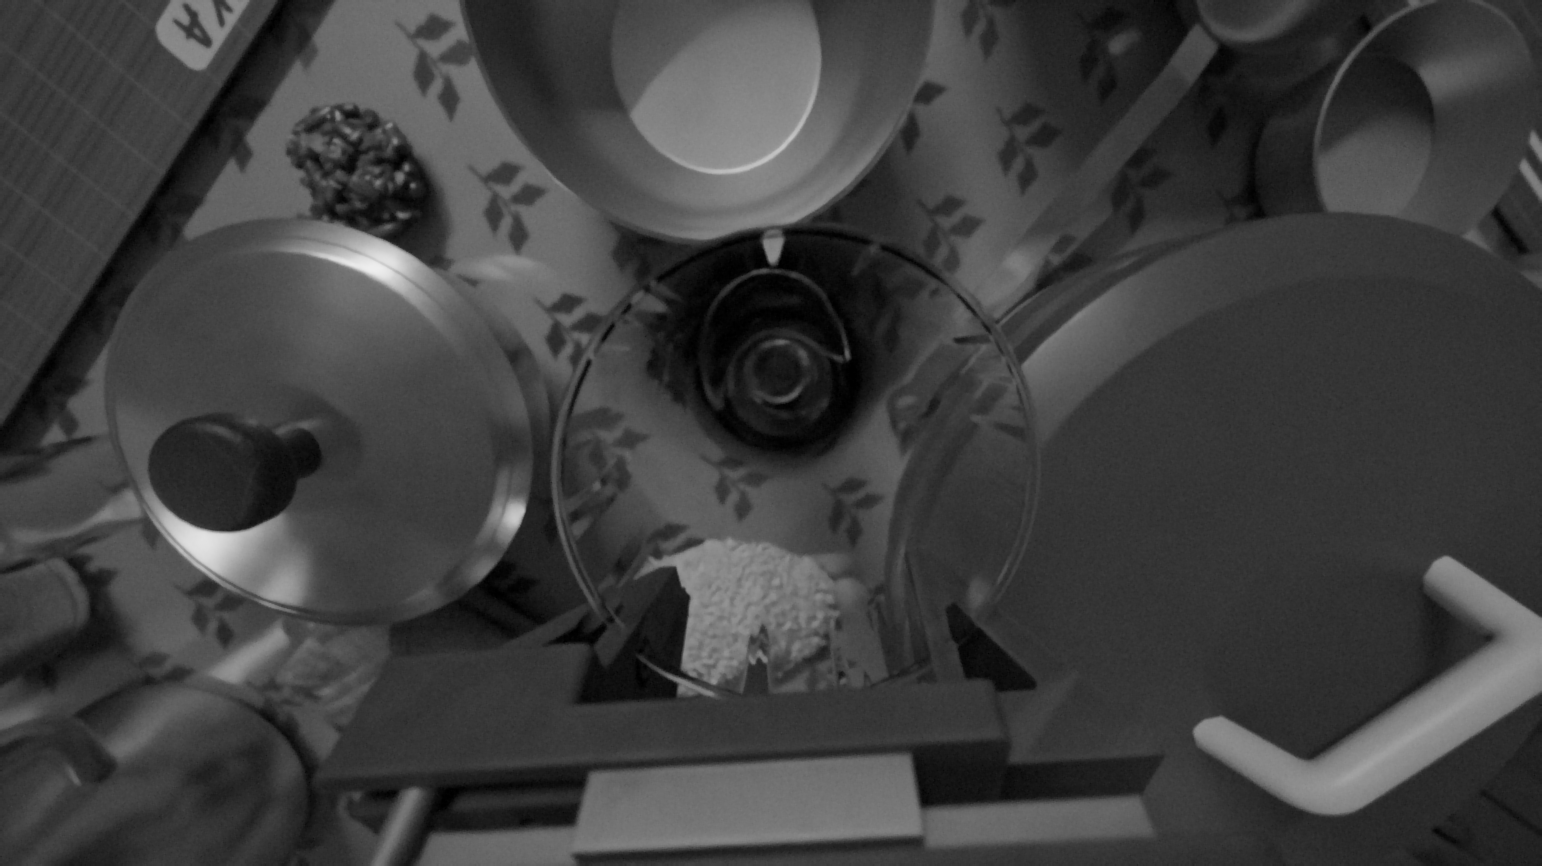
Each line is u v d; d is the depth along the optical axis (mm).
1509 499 164
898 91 196
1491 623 144
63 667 277
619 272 252
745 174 237
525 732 70
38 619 244
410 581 190
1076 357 158
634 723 70
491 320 196
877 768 65
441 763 68
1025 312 193
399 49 227
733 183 236
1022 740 87
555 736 70
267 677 285
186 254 168
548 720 71
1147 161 255
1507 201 259
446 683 77
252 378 167
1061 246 261
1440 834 317
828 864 56
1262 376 154
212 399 168
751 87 232
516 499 192
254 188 235
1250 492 156
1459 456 159
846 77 226
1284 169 230
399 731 72
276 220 169
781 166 235
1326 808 140
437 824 76
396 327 171
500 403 182
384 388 172
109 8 211
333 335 168
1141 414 156
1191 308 154
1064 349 160
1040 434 159
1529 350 160
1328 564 159
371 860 65
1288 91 251
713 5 224
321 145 214
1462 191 231
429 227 243
